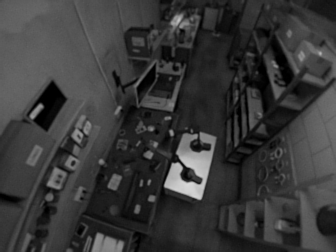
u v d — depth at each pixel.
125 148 1.795
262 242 0.934
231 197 2.299
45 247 0.726
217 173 2.490
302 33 0.911
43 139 0.625
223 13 4.449
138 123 1.984
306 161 1.042
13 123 0.578
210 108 3.176
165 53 3.139
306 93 1.141
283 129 1.448
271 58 1.526
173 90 2.192
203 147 1.870
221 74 3.774
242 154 2.294
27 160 0.549
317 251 0.495
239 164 2.521
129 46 1.593
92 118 1.357
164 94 2.112
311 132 1.035
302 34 0.917
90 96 1.252
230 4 4.343
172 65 2.593
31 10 0.526
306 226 0.638
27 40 0.574
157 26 2.450
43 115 0.673
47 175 0.791
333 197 0.704
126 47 1.637
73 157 0.937
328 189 0.775
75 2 0.751
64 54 0.849
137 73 2.160
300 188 0.729
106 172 1.653
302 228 0.635
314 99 1.006
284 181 1.254
